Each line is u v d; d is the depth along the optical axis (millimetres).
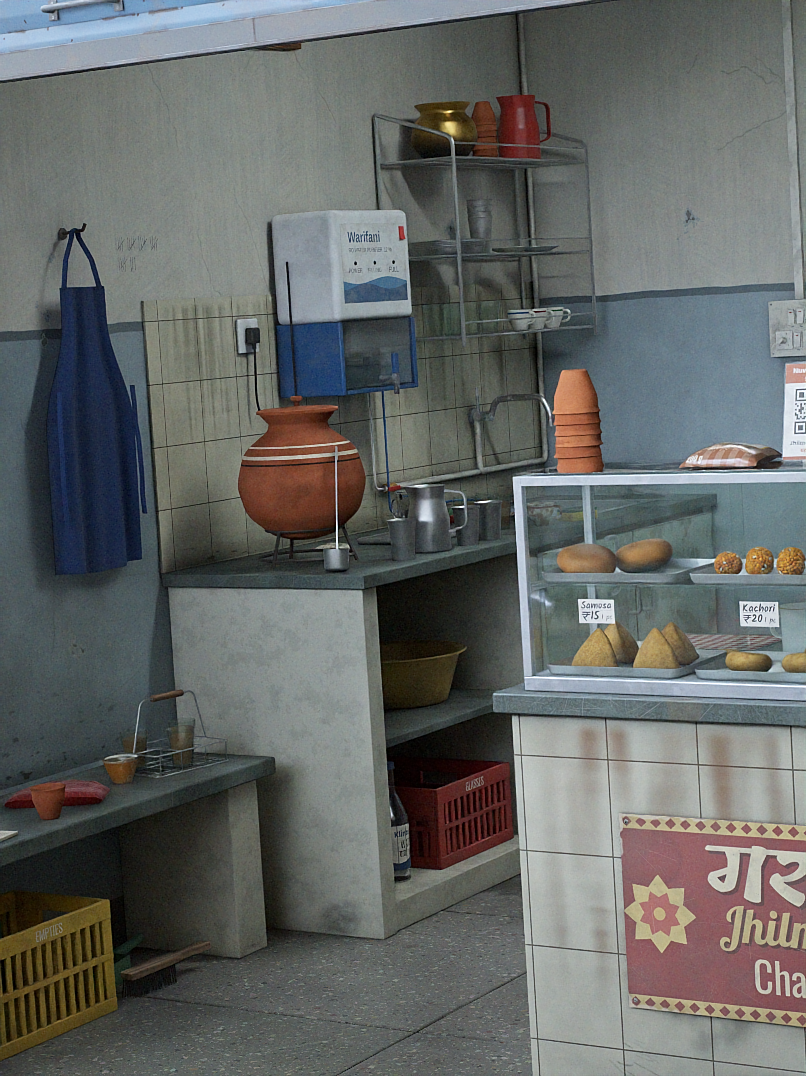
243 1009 5087
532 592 6160
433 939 5548
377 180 6560
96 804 5119
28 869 5369
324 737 5593
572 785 3685
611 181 7124
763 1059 3565
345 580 5487
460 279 6457
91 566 5504
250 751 5712
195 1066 4716
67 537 5419
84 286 5534
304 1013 5025
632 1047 3682
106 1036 4951
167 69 5797
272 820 5700
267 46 3569
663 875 3613
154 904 5597
